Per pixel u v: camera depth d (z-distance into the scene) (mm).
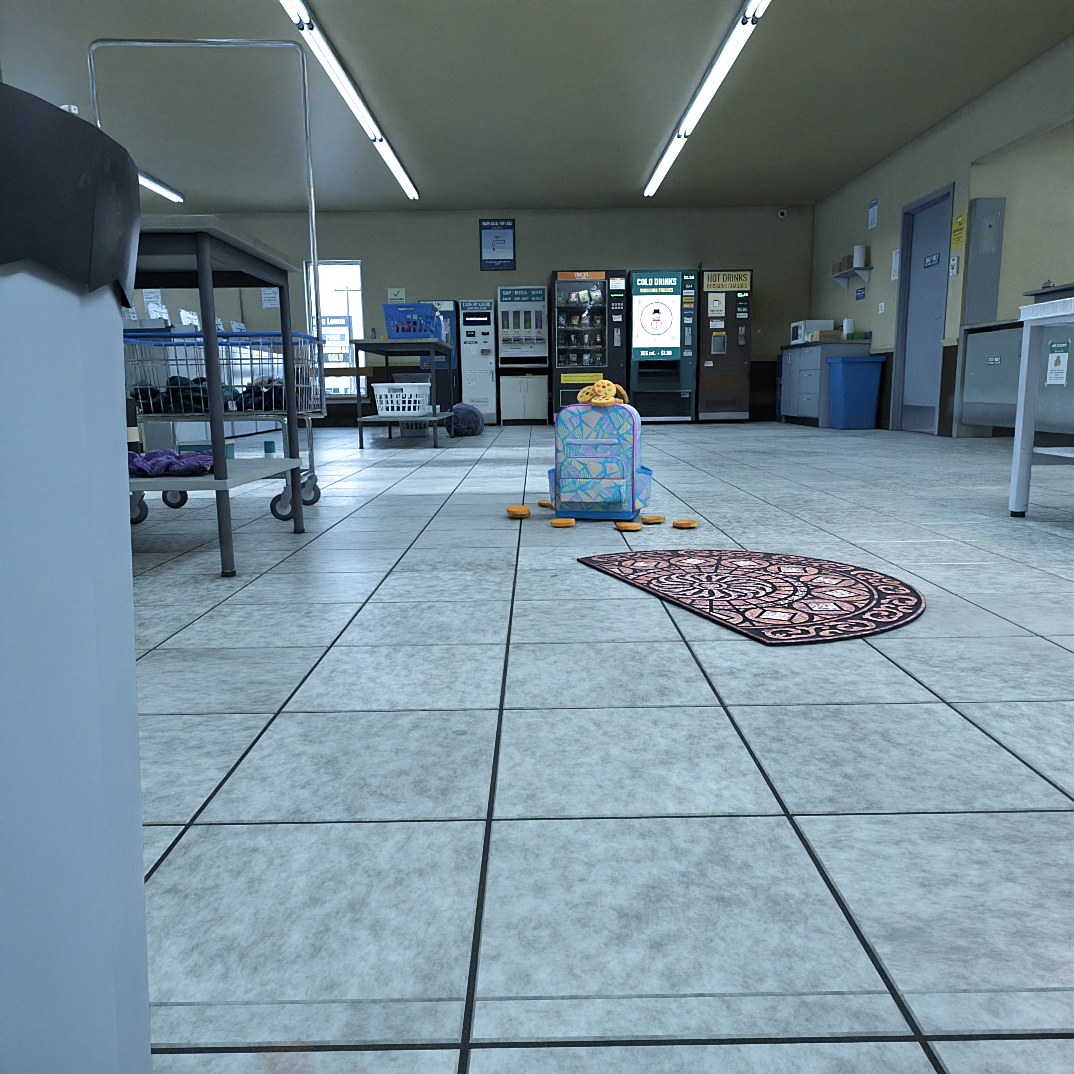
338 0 4963
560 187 9655
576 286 10867
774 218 10804
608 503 2963
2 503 316
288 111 6912
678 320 10257
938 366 7699
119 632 400
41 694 341
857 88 6561
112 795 396
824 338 9223
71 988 370
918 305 8082
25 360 320
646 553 2362
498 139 7767
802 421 9919
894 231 8409
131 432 2418
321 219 10774
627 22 5317
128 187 375
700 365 10430
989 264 6999
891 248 8485
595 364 10512
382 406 7216
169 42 2982
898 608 1739
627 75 6220
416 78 6221
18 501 323
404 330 6789
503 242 10830
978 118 6798
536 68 6059
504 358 11005
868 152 8377
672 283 10182
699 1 5041
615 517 2967
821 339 9223
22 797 336
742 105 6921
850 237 9577
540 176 9142
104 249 357
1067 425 5772
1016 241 7034
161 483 2114
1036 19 5357
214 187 9427
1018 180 6951
